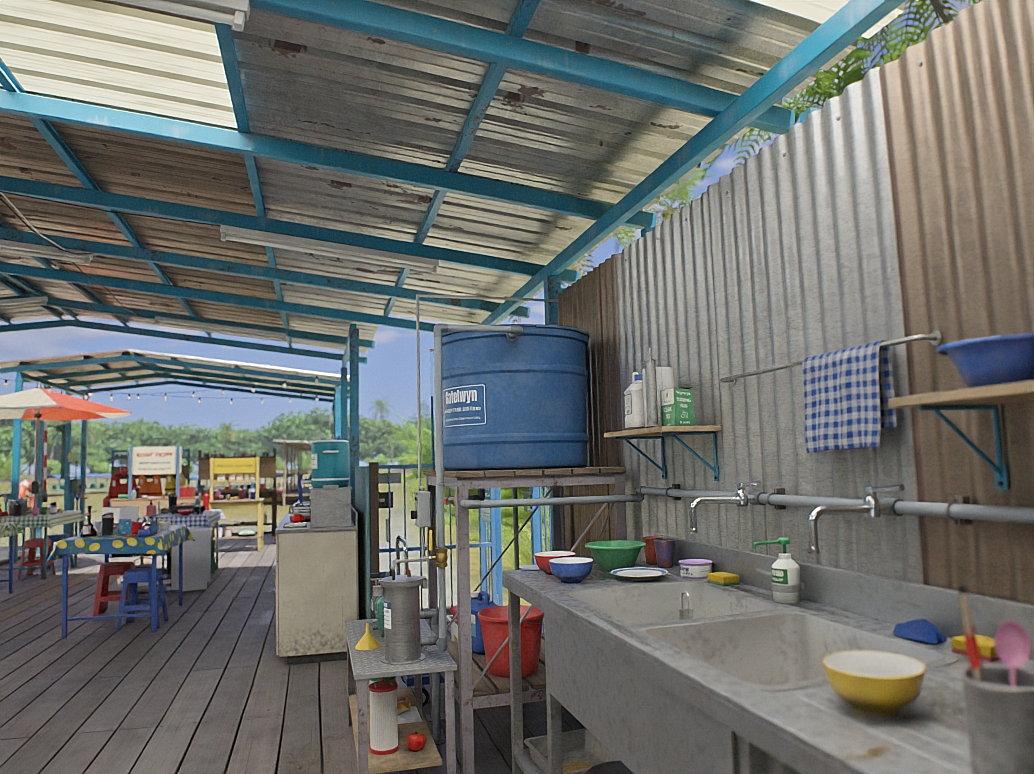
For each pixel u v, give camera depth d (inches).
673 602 88.02
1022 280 52.30
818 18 79.23
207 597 270.09
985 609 53.78
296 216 160.21
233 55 94.60
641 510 115.71
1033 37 50.62
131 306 278.69
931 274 60.28
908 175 63.24
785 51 85.88
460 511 109.97
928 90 60.88
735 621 67.61
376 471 180.53
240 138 115.81
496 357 118.87
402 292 205.53
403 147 121.55
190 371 451.15
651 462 107.40
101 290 254.43
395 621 106.12
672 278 106.84
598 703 67.70
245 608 247.76
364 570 187.72
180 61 99.88
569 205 130.57
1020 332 52.82
